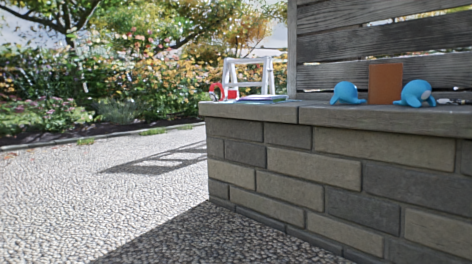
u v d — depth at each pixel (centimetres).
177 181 187.8
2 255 114.1
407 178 88.0
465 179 79.2
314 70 132.1
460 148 79.1
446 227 82.8
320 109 101.1
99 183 190.3
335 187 105.1
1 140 324.3
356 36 117.9
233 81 345.8
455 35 96.7
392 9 108.2
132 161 241.0
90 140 339.1
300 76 137.4
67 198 167.3
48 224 137.0
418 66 104.6
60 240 122.4
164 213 142.7
